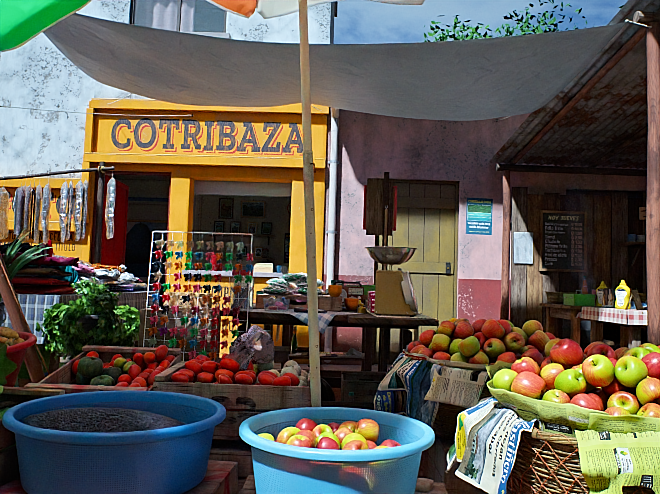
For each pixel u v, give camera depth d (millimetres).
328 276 6411
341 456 1483
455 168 6551
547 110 5016
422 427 1785
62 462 1601
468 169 6548
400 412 2357
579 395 1460
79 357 2748
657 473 1302
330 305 3442
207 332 2966
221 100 4718
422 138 6570
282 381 2320
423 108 4594
